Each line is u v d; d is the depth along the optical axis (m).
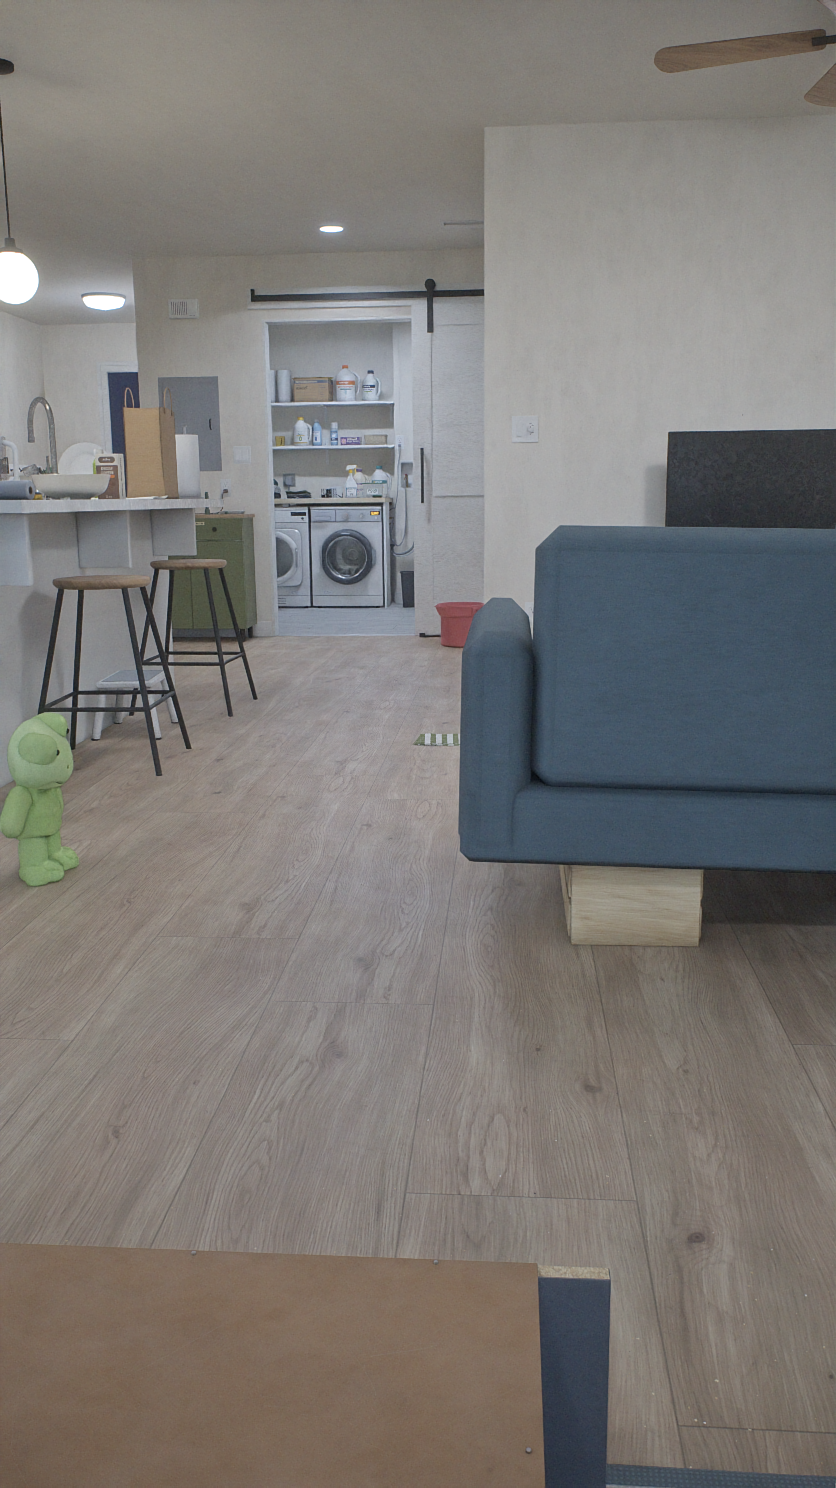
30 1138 1.744
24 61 4.255
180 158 5.482
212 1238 1.503
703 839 2.312
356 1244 1.487
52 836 2.998
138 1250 0.994
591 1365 0.971
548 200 5.111
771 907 2.682
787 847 2.302
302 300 7.645
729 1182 1.611
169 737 4.697
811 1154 1.677
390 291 7.616
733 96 4.720
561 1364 0.973
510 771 2.309
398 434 10.290
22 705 4.069
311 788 3.839
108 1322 0.907
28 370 10.313
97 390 10.633
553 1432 0.987
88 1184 1.625
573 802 2.317
